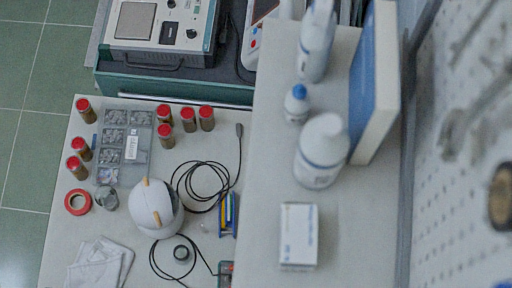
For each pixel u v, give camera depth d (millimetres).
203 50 1576
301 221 948
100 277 1399
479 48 737
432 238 864
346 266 992
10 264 2312
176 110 1548
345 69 1101
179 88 1667
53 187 2412
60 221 1456
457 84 820
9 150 2458
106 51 1600
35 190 2407
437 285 809
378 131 900
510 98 620
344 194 1029
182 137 1526
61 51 2600
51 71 2570
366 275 987
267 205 1022
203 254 1436
